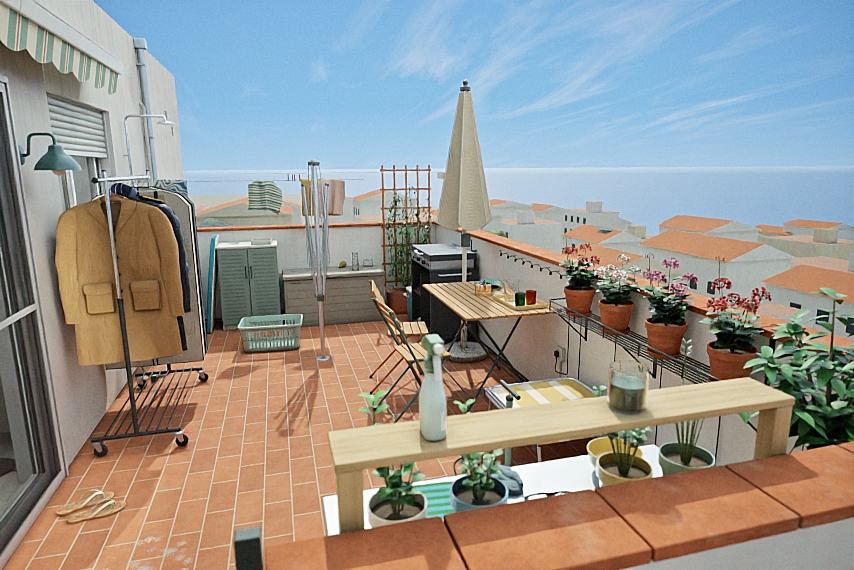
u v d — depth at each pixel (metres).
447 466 3.177
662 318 2.556
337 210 5.758
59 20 2.752
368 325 6.046
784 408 1.216
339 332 5.795
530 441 1.055
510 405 2.857
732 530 0.976
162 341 3.340
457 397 4.132
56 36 2.794
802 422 1.550
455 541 0.956
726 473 1.156
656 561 0.938
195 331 3.963
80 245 3.122
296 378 4.529
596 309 3.375
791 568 1.063
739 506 1.044
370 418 3.794
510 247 4.523
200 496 2.902
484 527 0.988
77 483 3.031
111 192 3.333
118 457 3.302
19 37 2.424
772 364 1.598
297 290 5.916
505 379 4.476
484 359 4.947
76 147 3.799
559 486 1.485
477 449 1.027
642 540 0.951
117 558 2.443
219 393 4.237
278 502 2.845
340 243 6.451
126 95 5.030
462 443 1.028
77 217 3.090
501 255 4.691
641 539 0.954
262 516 2.731
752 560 1.030
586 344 3.512
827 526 1.067
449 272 5.205
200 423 3.737
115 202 3.159
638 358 3.002
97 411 3.748
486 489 1.238
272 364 4.858
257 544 0.861
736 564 1.020
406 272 6.735
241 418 3.808
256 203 5.509
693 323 2.582
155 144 6.141
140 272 3.239
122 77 4.932
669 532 0.971
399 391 4.250
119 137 4.712
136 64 5.468
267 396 4.174
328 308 6.042
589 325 3.160
